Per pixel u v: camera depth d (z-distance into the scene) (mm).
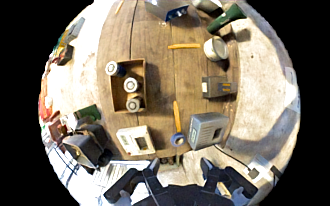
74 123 475
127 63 167
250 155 148
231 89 156
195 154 661
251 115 170
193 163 706
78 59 465
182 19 147
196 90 244
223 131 236
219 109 297
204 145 233
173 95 232
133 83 140
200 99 258
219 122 213
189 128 271
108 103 192
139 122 235
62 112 543
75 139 428
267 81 90
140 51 169
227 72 238
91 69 635
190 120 261
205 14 140
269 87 88
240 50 151
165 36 166
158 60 190
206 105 276
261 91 121
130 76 184
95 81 716
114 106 179
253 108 161
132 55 168
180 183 867
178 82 223
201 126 199
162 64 196
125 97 198
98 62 142
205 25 165
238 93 211
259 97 132
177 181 911
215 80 198
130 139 211
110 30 111
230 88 157
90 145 548
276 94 65
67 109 604
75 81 568
